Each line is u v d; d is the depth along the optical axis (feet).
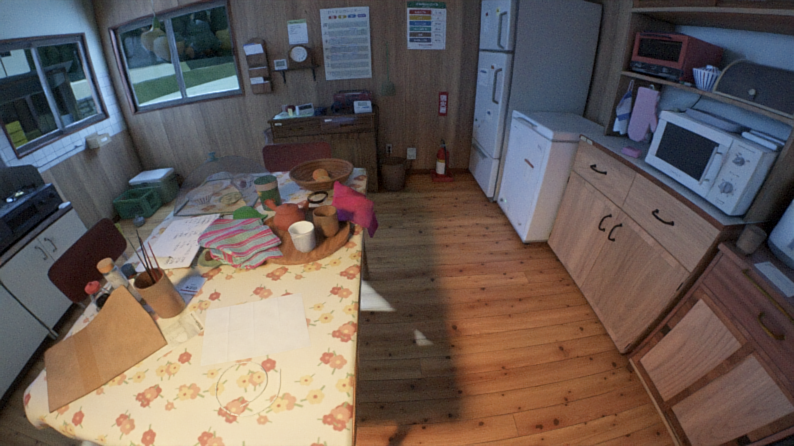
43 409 1.127
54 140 5.003
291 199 3.643
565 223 5.324
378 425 3.232
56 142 5.084
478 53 7.274
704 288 2.424
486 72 6.796
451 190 8.539
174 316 2.013
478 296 5.118
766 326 1.642
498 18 5.531
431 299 5.095
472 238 6.577
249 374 1.671
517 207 6.410
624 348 3.593
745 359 1.836
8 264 2.988
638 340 3.463
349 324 2.051
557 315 4.641
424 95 7.986
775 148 1.808
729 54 2.535
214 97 7.570
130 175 7.987
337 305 2.205
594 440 2.798
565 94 6.075
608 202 4.064
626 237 3.693
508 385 3.643
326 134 7.276
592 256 4.513
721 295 2.192
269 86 7.378
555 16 4.984
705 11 2.089
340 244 2.756
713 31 2.648
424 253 6.169
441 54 7.279
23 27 3.430
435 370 3.919
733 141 2.068
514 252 6.125
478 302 4.998
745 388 1.752
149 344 1.762
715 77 2.408
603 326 4.343
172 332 1.895
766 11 1.433
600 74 5.541
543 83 5.923
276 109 7.943
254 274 2.487
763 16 1.528
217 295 2.255
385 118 8.355
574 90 6.010
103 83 6.352
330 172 4.182
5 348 2.650
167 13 5.857
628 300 3.614
